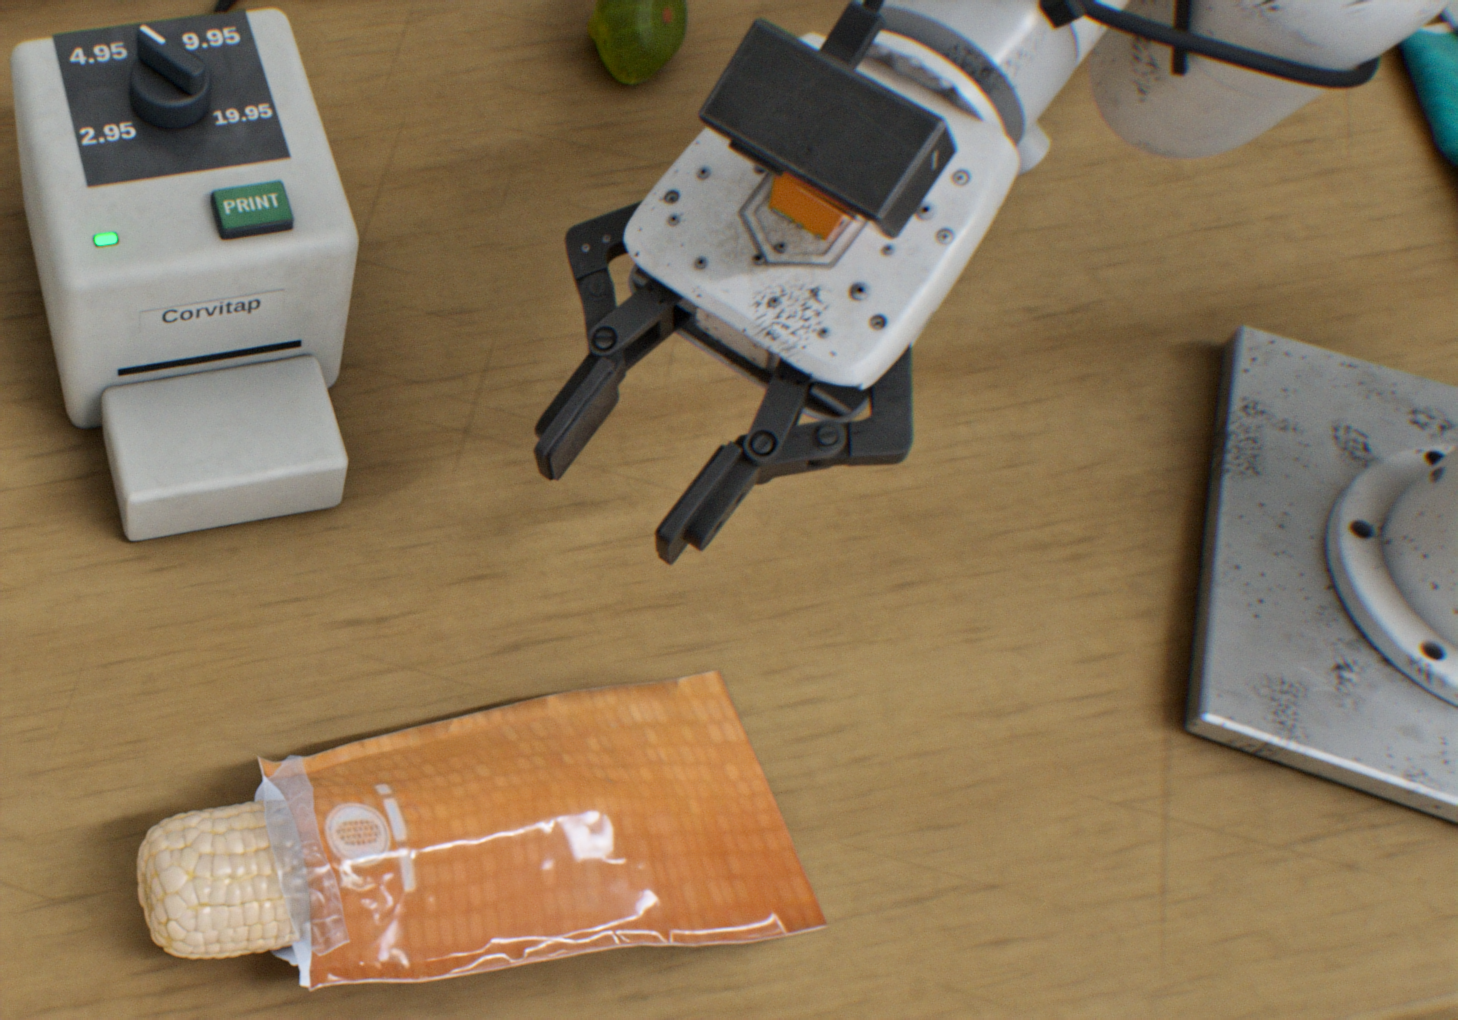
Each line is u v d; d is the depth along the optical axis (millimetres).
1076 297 756
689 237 560
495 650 658
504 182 783
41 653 651
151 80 652
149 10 834
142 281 626
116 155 649
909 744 642
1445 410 709
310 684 648
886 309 537
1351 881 620
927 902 611
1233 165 799
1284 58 543
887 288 538
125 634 657
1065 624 671
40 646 653
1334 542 668
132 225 632
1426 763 627
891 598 675
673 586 675
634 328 574
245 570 673
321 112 803
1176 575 684
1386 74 832
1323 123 814
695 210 562
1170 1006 594
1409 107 821
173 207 637
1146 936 607
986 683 657
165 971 589
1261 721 634
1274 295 759
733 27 839
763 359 573
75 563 672
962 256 543
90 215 634
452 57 824
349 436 708
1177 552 690
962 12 539
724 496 558
